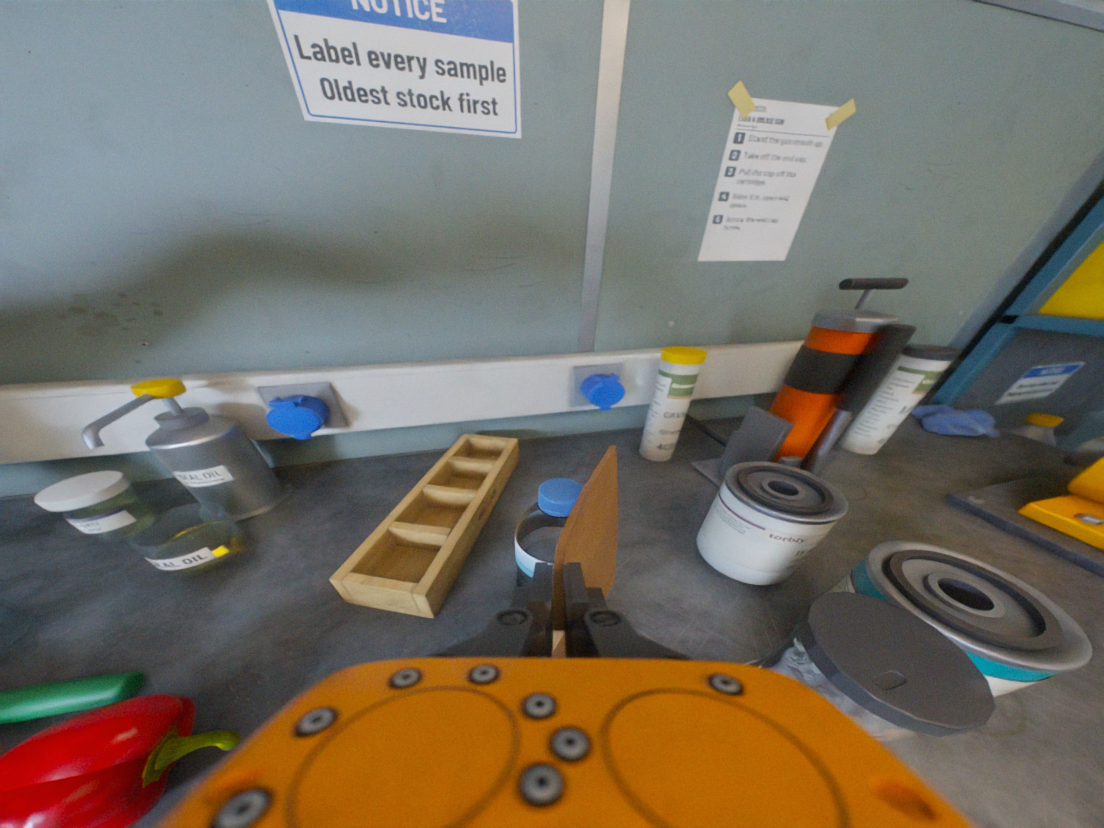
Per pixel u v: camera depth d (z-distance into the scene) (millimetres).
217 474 400
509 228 417
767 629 314
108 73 282
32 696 245
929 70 419
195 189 334
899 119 445
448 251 417
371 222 382
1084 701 265
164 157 317
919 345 514
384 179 363
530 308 483
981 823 207
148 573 364
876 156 467
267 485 454
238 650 294
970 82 438
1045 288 650
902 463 571
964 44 411
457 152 363
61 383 397
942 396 813
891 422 554
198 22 277
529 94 349
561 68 343
